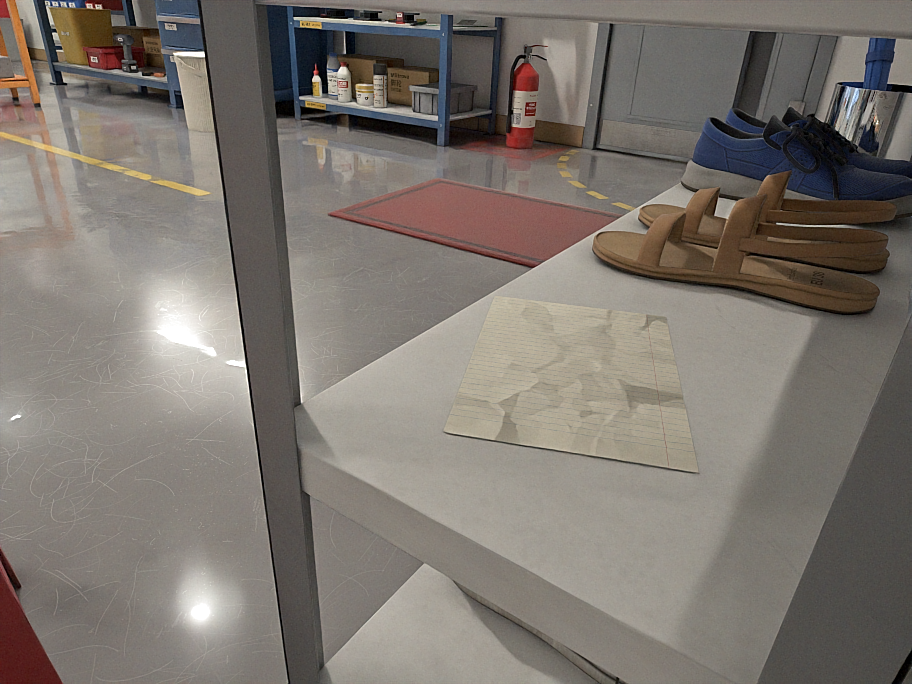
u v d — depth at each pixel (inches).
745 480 13.89
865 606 7.88
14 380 41.90
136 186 84.53
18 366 43.46
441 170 99.60
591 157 113.00
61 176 87.49
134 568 28.66
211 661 24.82
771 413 16.28
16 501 32.09
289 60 136.73
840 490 7.53
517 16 7.83
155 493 33.00
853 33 6.01
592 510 12.86
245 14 10.25
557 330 19.96
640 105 111.97
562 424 15.44
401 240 69.58
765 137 33.33
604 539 12.17
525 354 18.49
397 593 23.26
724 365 18.43
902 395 6.77
